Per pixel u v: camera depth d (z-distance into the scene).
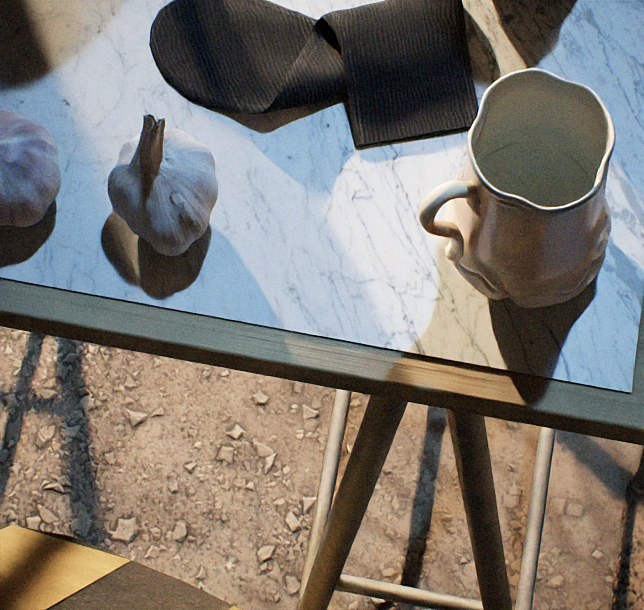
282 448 1.768
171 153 0.925
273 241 0.954
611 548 1.724
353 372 0.926
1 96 0.991
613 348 0.928
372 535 1.734
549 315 0.936
